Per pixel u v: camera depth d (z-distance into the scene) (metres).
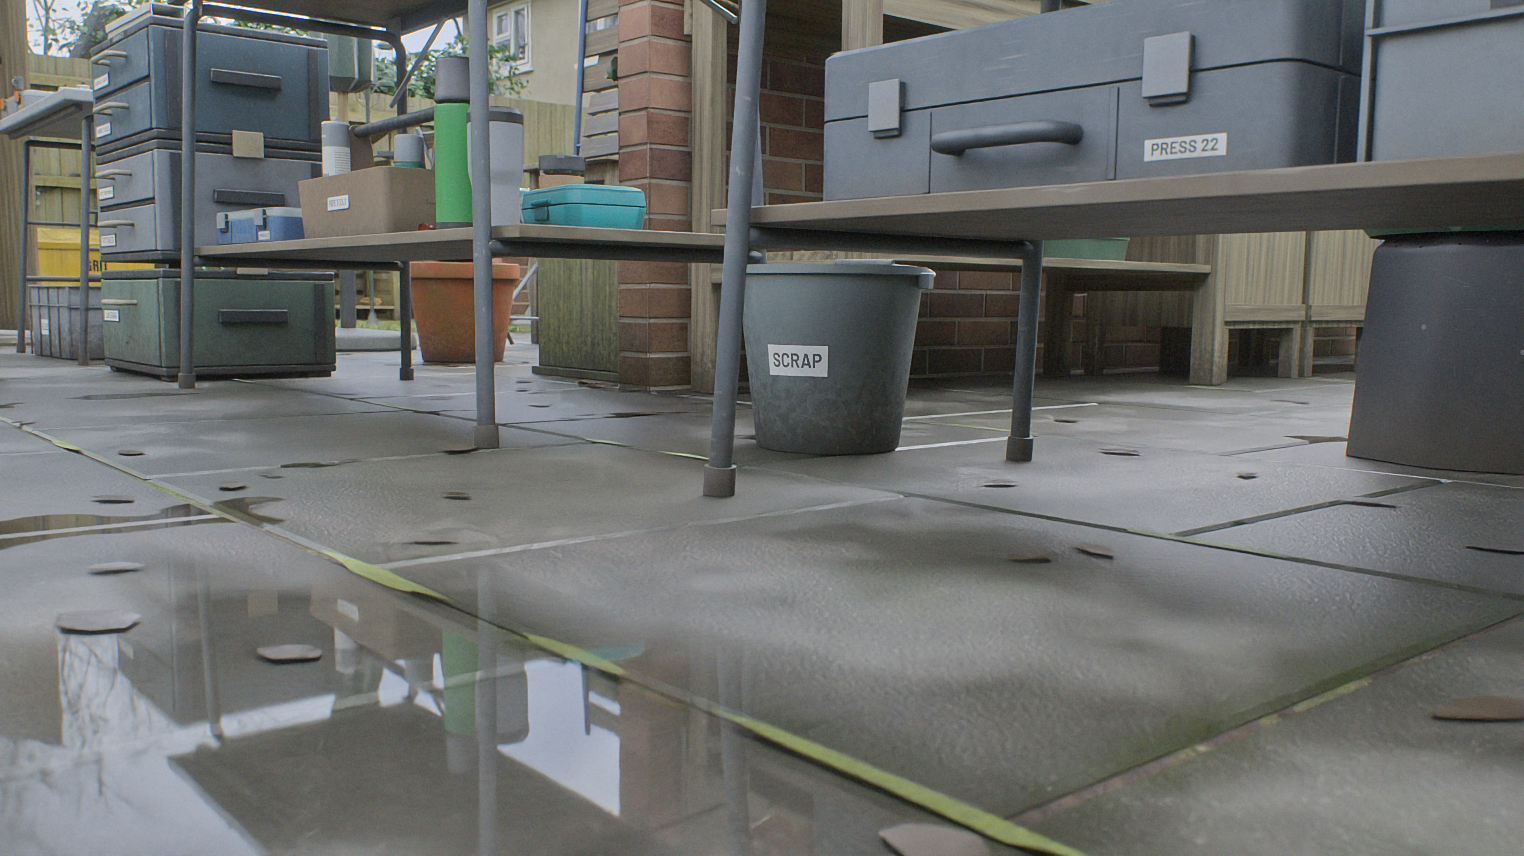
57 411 2.163
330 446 1.715
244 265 2.766
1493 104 0.850
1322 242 3.591
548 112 10.045
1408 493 1.398
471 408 2.319
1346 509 1.285
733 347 1.309
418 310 3.831
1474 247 1.594
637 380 2.812
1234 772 0.562
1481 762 0.578
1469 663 0.738
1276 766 0.570
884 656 0.739
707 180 2.688
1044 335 3.570
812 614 0.835
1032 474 1.524
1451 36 0.868
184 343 2.710
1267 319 3.410
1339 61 0.963
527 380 3.036
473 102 1.695
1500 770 0.568
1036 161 1.091
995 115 1.120
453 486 1.376
